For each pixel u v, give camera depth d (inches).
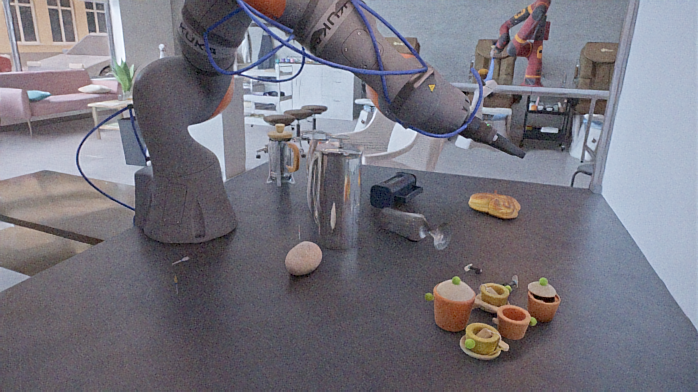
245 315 33.55
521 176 182.09
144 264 40.66
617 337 32.20
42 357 28.47
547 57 270.92
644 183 48.09
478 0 273.91
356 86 301.14
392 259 43.03
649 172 47.04
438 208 56.96
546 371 28.60
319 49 33.56
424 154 123.06
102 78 300.47
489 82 35.79
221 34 36.58
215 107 44.67
